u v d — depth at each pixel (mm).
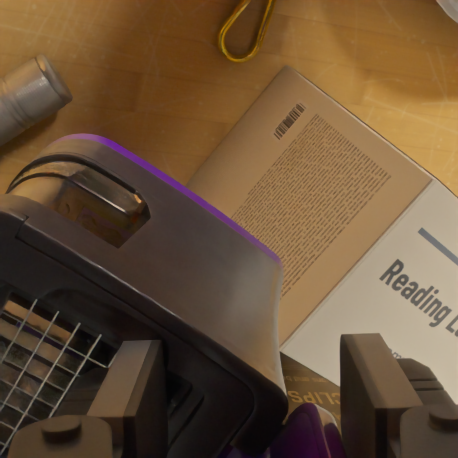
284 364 448
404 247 292
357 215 304
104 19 376
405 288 302
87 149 177
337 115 351
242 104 419
